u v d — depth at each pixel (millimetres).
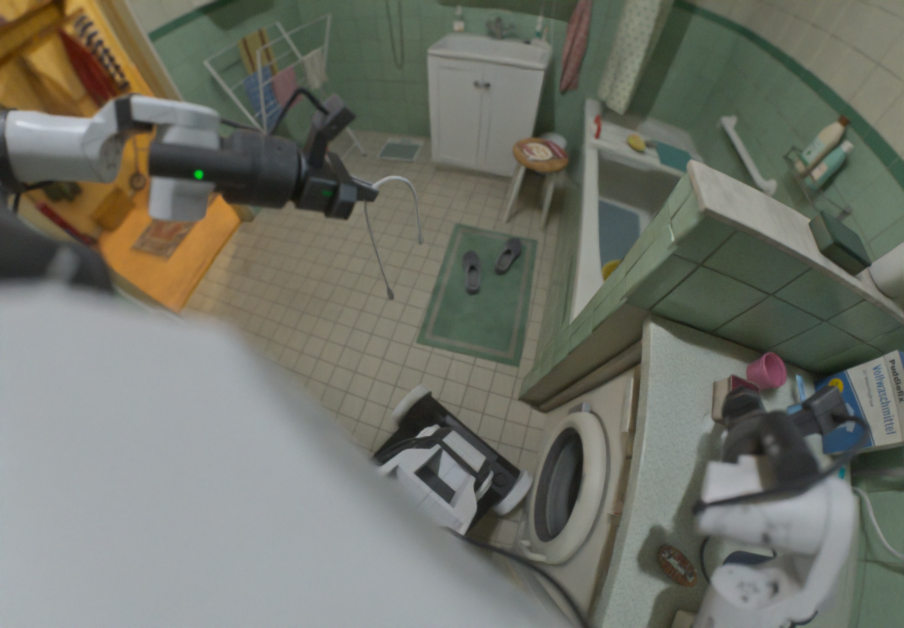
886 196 327
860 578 217
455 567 64
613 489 542
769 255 290
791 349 411
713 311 428
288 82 1227
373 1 1302
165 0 686
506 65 1194
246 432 51
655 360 458
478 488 601
